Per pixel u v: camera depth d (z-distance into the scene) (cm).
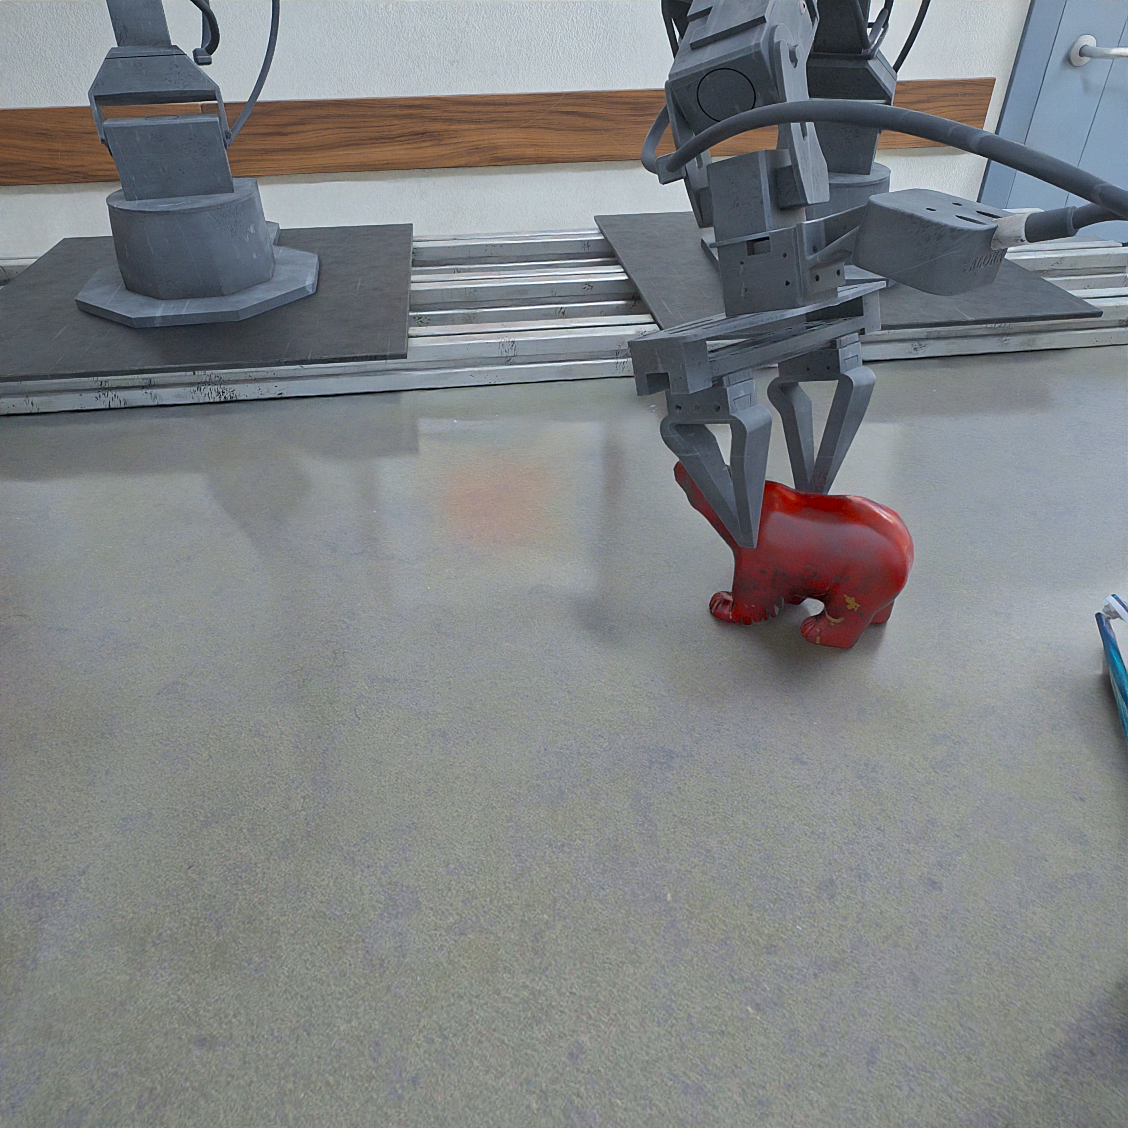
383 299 75.2
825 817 35.9
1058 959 30.9
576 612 47.0
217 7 139.4
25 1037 28.9
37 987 30.3
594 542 52.5
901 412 66.6
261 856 34.6
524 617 46.7
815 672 43.0
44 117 143.3
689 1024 29.1
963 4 156.7
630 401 68.6
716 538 52.7
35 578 50.0
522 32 148.3
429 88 151.1
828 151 77.3
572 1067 28.0
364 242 89.6
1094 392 69.2
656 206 169.5
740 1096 27.3
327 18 142.7
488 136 155.7
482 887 33.4
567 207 166.9
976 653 44.1
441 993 30.0
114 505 56.4
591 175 164.1
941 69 162.8
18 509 56.1
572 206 166.9
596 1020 29.2
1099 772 37.7
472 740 39.5
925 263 31.4
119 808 36.6
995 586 48.6
